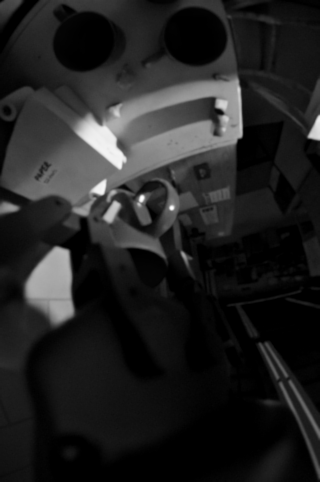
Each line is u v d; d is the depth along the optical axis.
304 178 1.533
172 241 1.694
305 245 2.235
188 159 0.656
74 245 0.055
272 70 0.352
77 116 0.156
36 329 0.271
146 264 0.159
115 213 0.079
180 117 0.230
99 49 0.077
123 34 0.058
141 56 0.104
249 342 2.752
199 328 0.050
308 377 1.127
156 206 1.083
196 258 3.118
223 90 0.164
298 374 1.348
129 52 0.094
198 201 1.053
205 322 0.055
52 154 0.180
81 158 0.210
